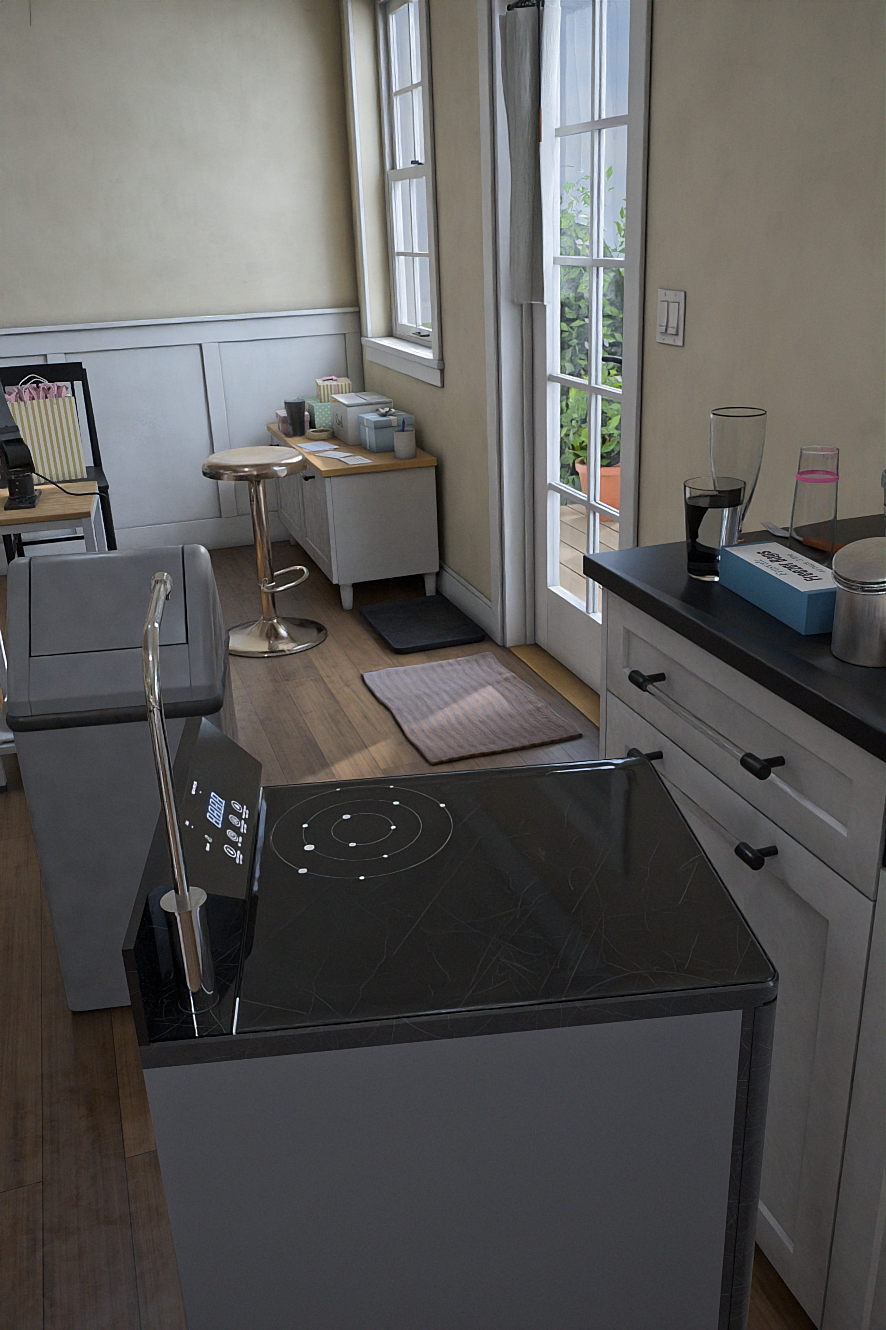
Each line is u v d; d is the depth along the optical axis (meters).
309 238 4.802
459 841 0.913
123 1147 1.804
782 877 1.275
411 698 3.430
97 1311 1.532
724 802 1.373
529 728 3.200
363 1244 0.782
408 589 4.458
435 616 4.127
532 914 0.814
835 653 1.199
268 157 4.638
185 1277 0.776
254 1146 0.739
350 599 4.237
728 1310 0.845
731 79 2.133
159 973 0.747
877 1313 1.242
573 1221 0.794
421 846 0.908
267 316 4.824
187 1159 0.737
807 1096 1.310
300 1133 0.739
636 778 1.003
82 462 4.468
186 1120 0.725
